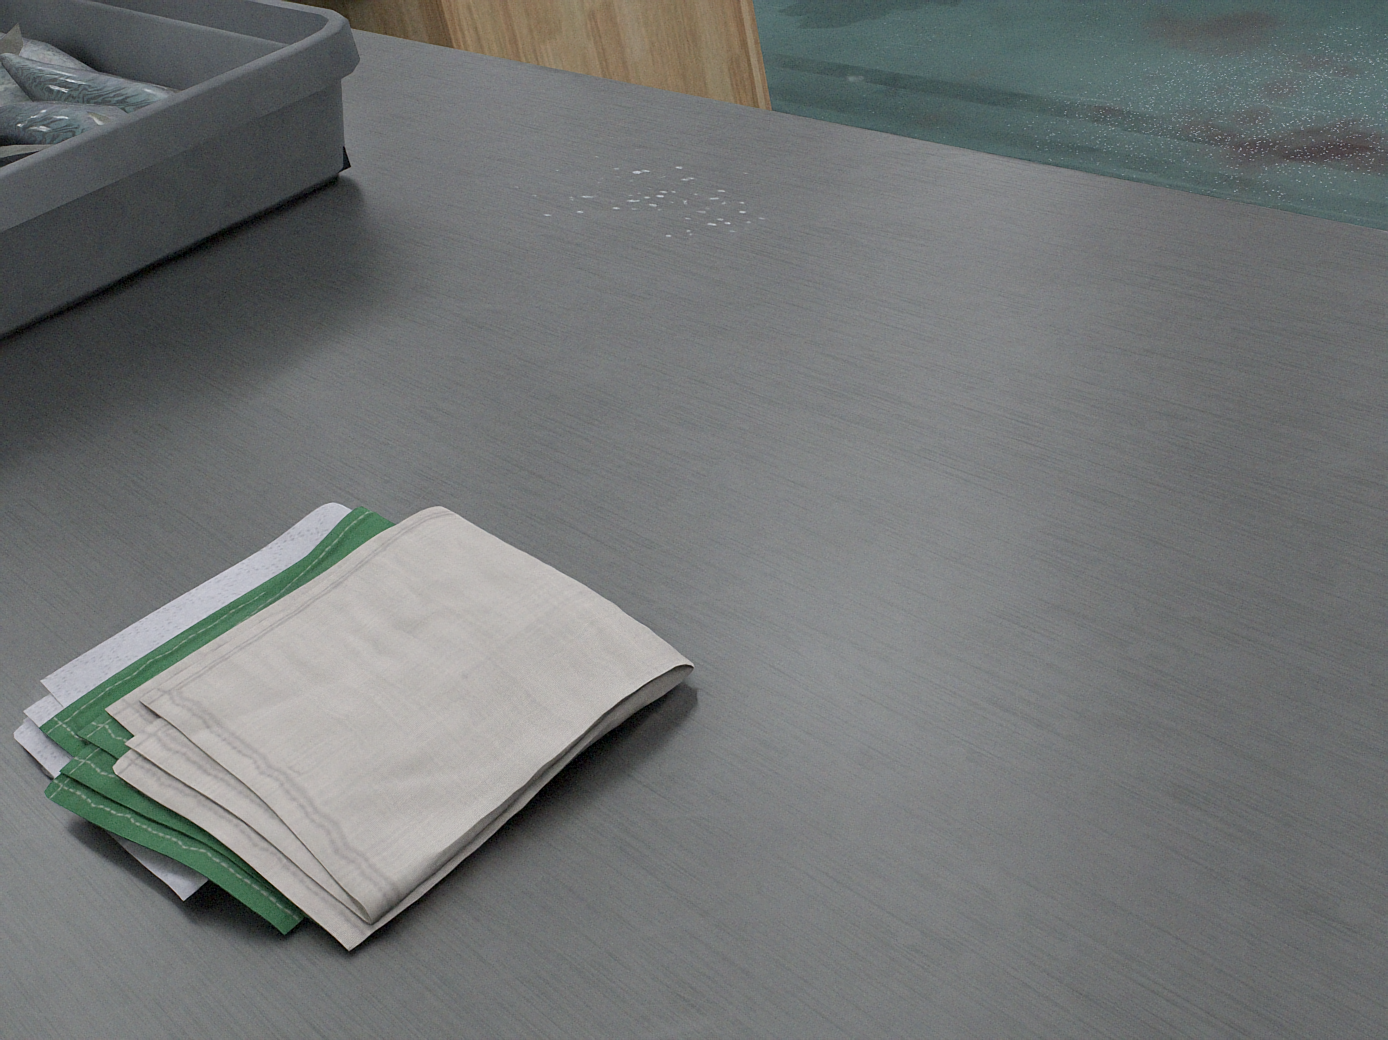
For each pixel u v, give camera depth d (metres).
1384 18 2.981
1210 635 0.426
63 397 0.677
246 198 0.790
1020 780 0.396
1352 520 0.453
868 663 0.442
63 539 0.580
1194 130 2.738
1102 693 0.415
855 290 0.622
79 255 0.742
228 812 0.416
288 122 0.786
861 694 0.432
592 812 0.415
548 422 0.583
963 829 0.386
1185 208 0.627
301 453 0.599
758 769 0.416
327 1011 0.377
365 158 0.846
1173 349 0.545
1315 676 0.406
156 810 0.430
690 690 0.447
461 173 0.803
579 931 0.383
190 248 0.787
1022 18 3.340
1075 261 0.608
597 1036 0.357
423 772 0.423
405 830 0.410
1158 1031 0.331
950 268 0.622
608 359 0.614
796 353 0.591
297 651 0.467
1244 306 0.559
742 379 0.583
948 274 0.619
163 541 0.566
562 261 0.695
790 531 0.500
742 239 0.679
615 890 0.391
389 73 0.959
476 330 0.656
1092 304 0.579
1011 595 0.455
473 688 0.441
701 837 0.400
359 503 0.562
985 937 0.359
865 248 0.650
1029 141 2.829
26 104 0.854
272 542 0.537
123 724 0.459
